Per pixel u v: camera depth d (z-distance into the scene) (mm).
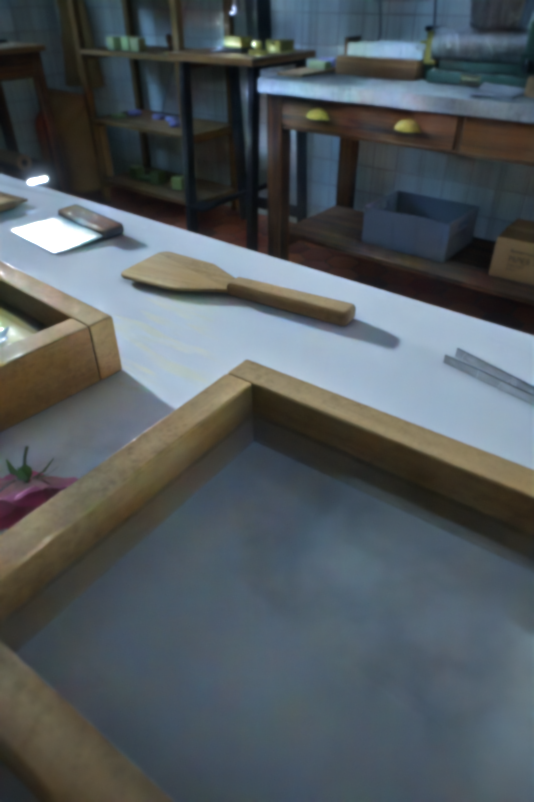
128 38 3111
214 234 3254
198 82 3364
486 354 478
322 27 2746
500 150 1871
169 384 445
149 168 3895
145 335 508
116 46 3181
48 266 635
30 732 191
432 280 2725
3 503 308
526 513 283
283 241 2665
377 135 2110
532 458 373
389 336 503
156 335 507
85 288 588
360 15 2611
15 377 389
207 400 343
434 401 425
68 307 444
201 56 2548
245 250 669
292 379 361
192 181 2997
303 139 2906
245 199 3337
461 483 298
